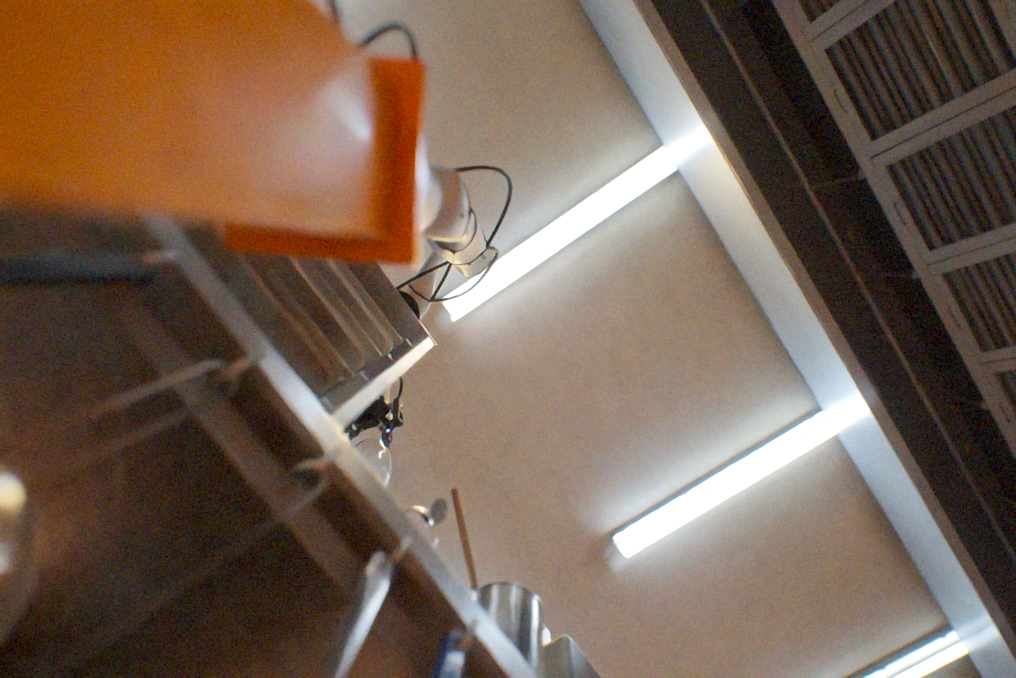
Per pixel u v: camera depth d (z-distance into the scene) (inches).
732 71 78.61
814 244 83.69
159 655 18.94
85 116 4.26
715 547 100.71
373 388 23.10
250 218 6.86
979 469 91.35
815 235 83.41
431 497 98.79
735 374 93.80
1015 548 94.39
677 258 89.71
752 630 104.37
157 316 16.45
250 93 6.59
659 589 102.58
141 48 4.77
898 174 72.18
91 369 16.80
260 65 6.76
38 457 17.41
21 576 8.58
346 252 13.59
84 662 19.01
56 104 3.99
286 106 7.53
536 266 90.05
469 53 83.34
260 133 6.90
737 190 66.79
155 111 5.01
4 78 3.60
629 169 86.80
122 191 4.70
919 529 82.13
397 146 13.07
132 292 14.74
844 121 72.45
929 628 104.15
